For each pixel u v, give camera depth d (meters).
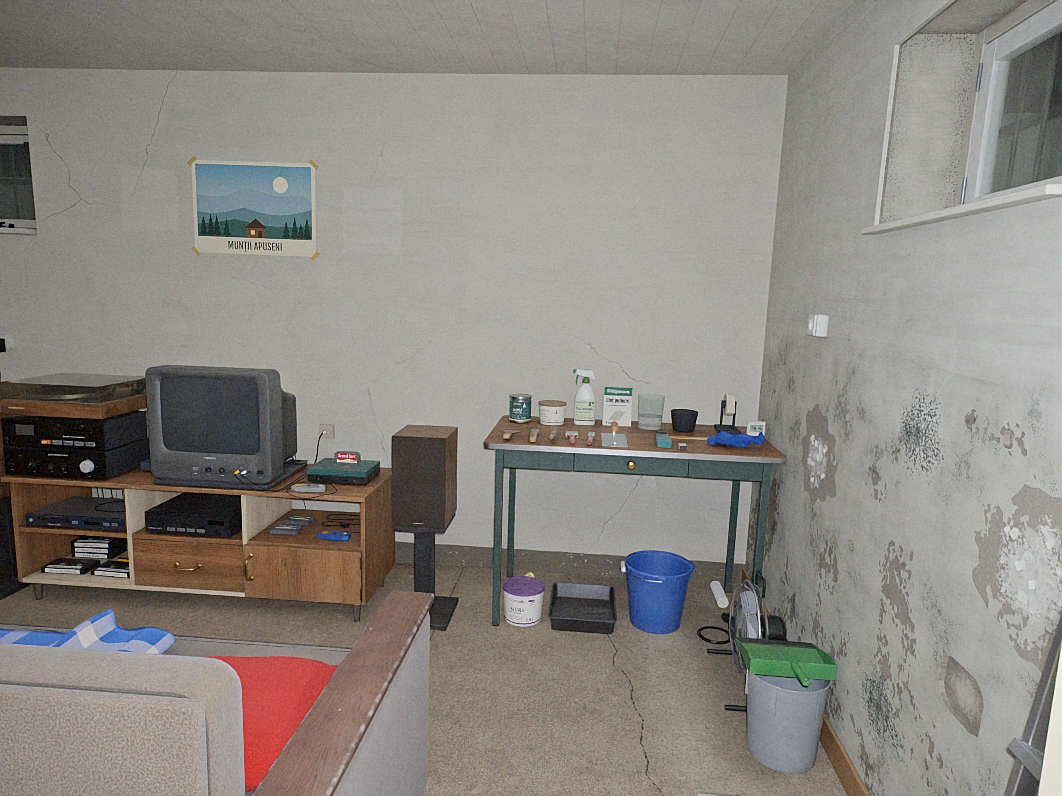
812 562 2.307
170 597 2.955
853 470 1.991
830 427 2.193
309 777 1.096
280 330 3.266
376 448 3.317
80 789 0.930
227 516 2.745
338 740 1.185
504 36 2.552
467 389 3.230
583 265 3.092
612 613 2.850
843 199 2.175
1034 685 1.175
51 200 3.265
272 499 2.950
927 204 1.944
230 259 3.233
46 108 3.197
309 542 2.749
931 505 1.540
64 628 1.873
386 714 1.378
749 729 2.061
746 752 2.071
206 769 0.929
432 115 3.048
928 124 1.912
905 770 1.611
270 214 3.180
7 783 0.939
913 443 1.634
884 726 1.725
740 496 3.195
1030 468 1.207
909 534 1.636
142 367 3.357
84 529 2.819
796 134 2.730
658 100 2.955
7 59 3.063
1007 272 1.300
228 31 2.606
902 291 1.731
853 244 2.072
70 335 3.364
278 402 2.705
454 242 3.127
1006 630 1.255
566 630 2.761
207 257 3.241
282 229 3.186
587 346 3.148
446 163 3.075
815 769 2.009
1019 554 1.224
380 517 2.890
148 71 3.129
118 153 3.201
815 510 2.299
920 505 1.589
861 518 1.919
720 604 3.021
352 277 3.195
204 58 2.934
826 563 2.176
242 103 3.114
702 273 3.052
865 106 2.034
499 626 2.787
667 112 2.959
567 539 3.304
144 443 2.970
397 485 2.669
